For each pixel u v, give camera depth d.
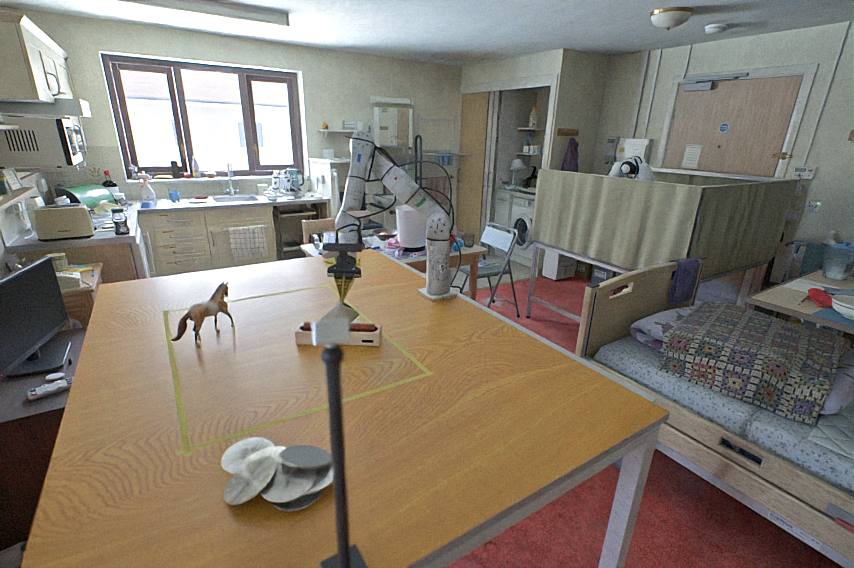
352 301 1.659
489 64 4.955
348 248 1.349
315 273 1.969
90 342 1.293
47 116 2.900
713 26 3.097
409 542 0.691
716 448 1.577
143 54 3.671
